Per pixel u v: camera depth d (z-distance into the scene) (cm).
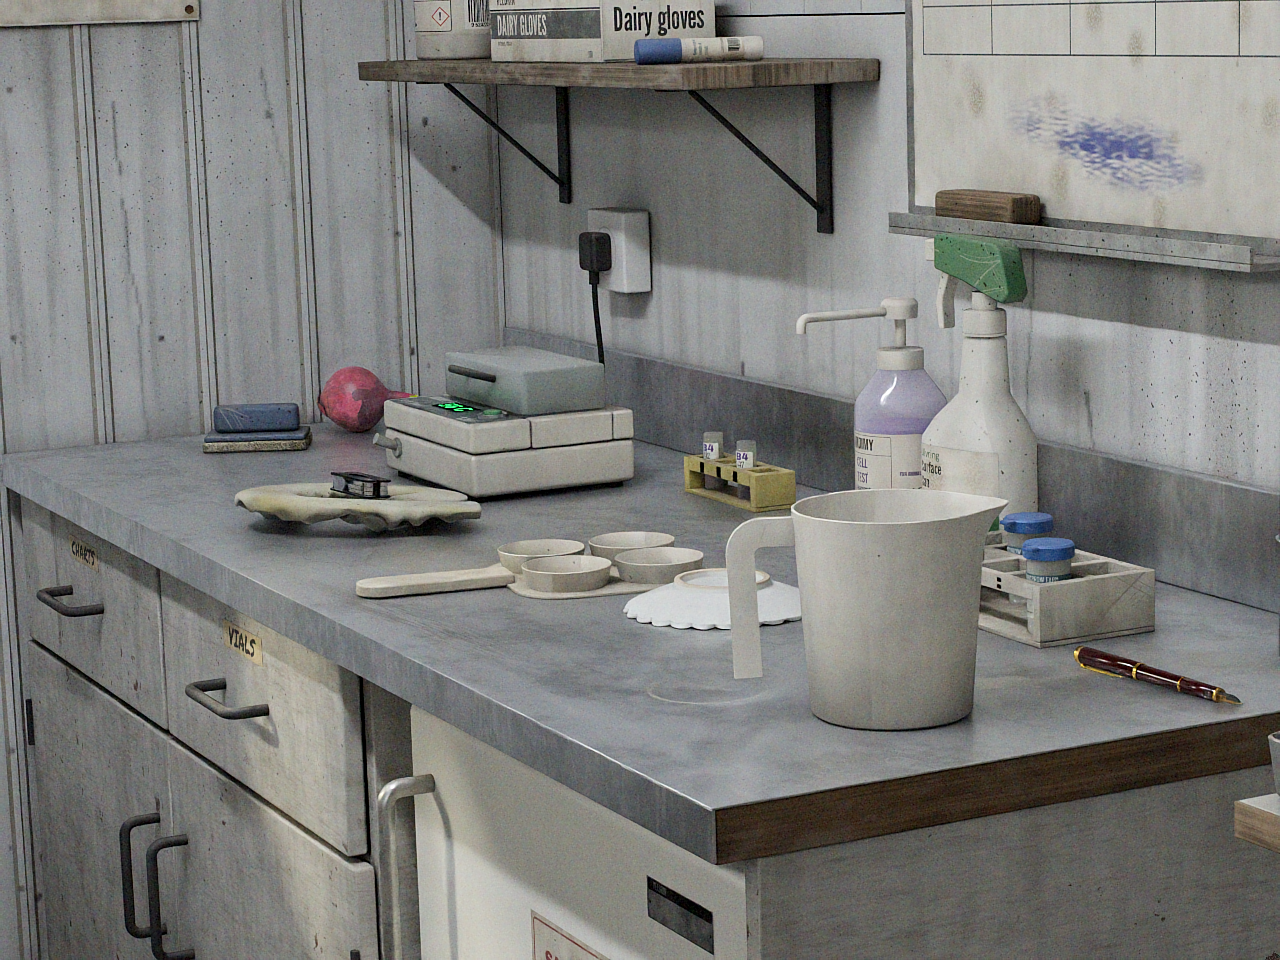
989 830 173.8
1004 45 233.2
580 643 207.0
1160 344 221.0
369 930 224.3
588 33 269.0
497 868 206.0
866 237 258.3
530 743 186.3
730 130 258.1
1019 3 230.7
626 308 303.5
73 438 311.2
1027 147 231.8
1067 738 176.7
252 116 315.5
